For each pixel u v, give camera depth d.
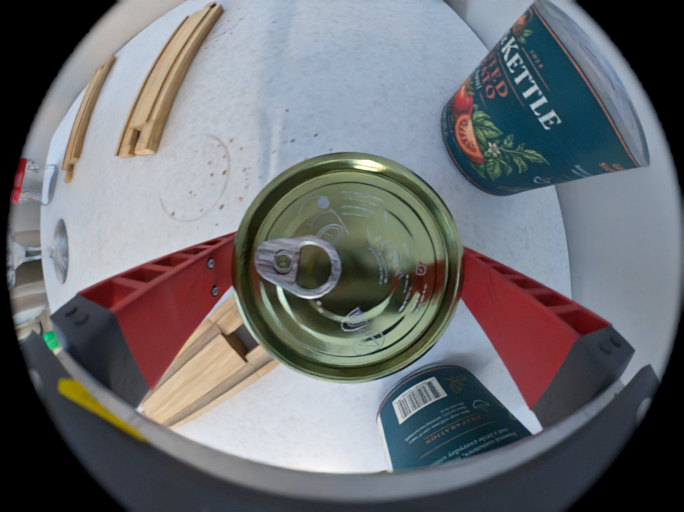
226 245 0.075
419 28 0.113
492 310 0.060
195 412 0.108
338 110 0.115
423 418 0.083
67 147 0.093
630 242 0.067
